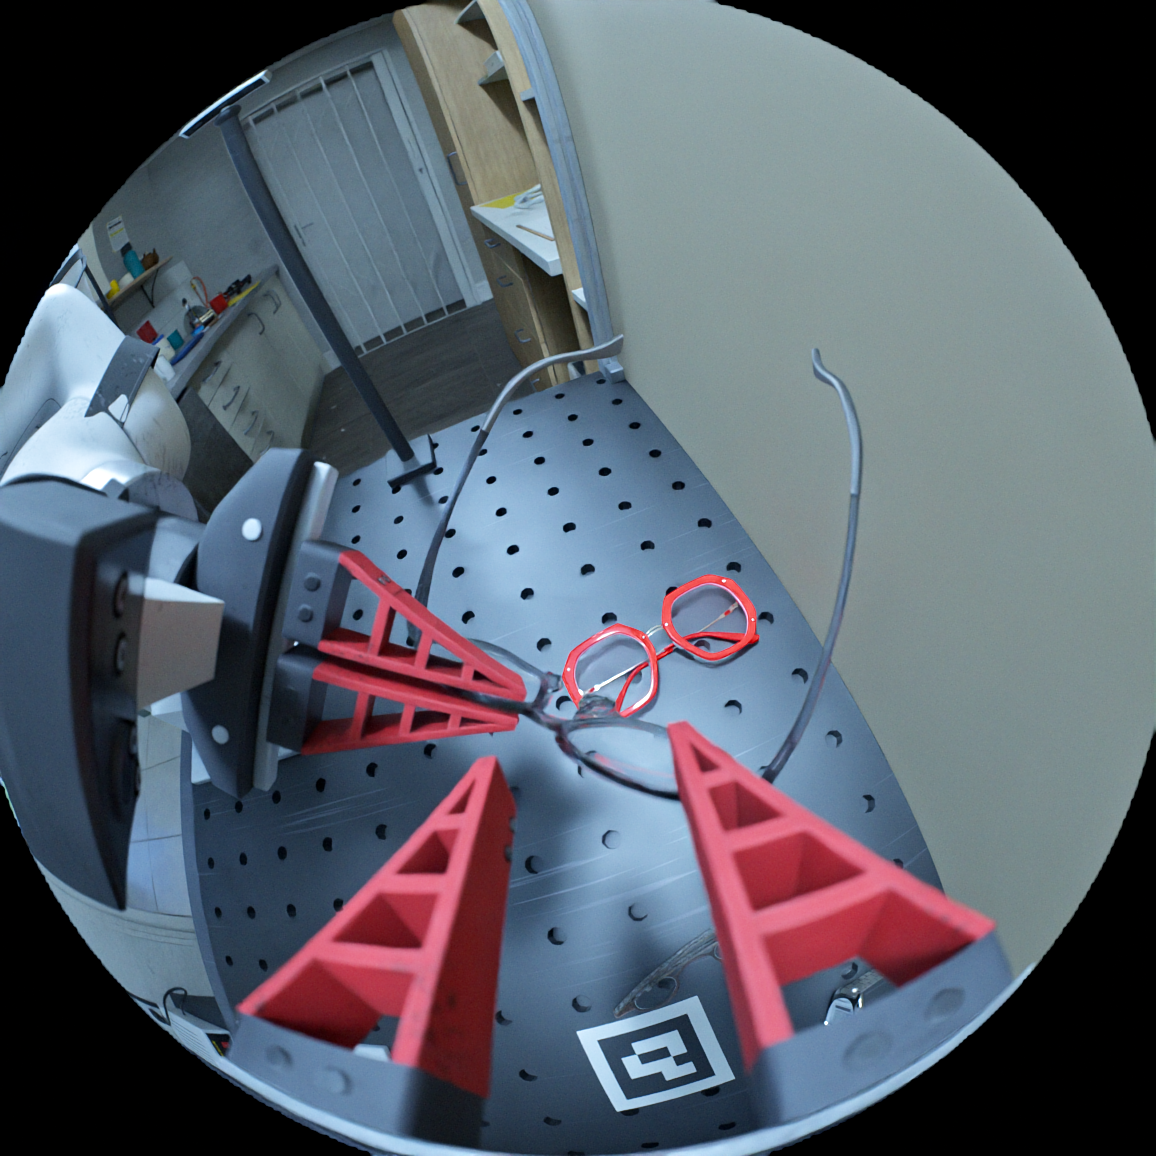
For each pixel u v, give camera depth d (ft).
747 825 0.214
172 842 3.708
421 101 4.931
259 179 0.683
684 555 1.206
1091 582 0.255
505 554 1.336
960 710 0.545
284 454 0.350
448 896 0.175
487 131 3.079
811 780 0.841
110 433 0.331
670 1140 0.406
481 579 1.305
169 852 3.633
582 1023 0.658
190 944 2.404
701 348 0.988
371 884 0.186
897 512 0.585
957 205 0.219
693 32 0.284
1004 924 0.373
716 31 0.247
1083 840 0.221
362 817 0.992
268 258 6.454
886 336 0.453
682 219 0.754
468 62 2.259
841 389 0.360
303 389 7.119
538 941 0.777
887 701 0.765
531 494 1.446
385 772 1.048
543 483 1.461
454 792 0.256
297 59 2.258
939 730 0.610
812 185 0.404
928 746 0.650
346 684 0.392
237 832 1.011
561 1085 0.567
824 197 0.401
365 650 0.404
